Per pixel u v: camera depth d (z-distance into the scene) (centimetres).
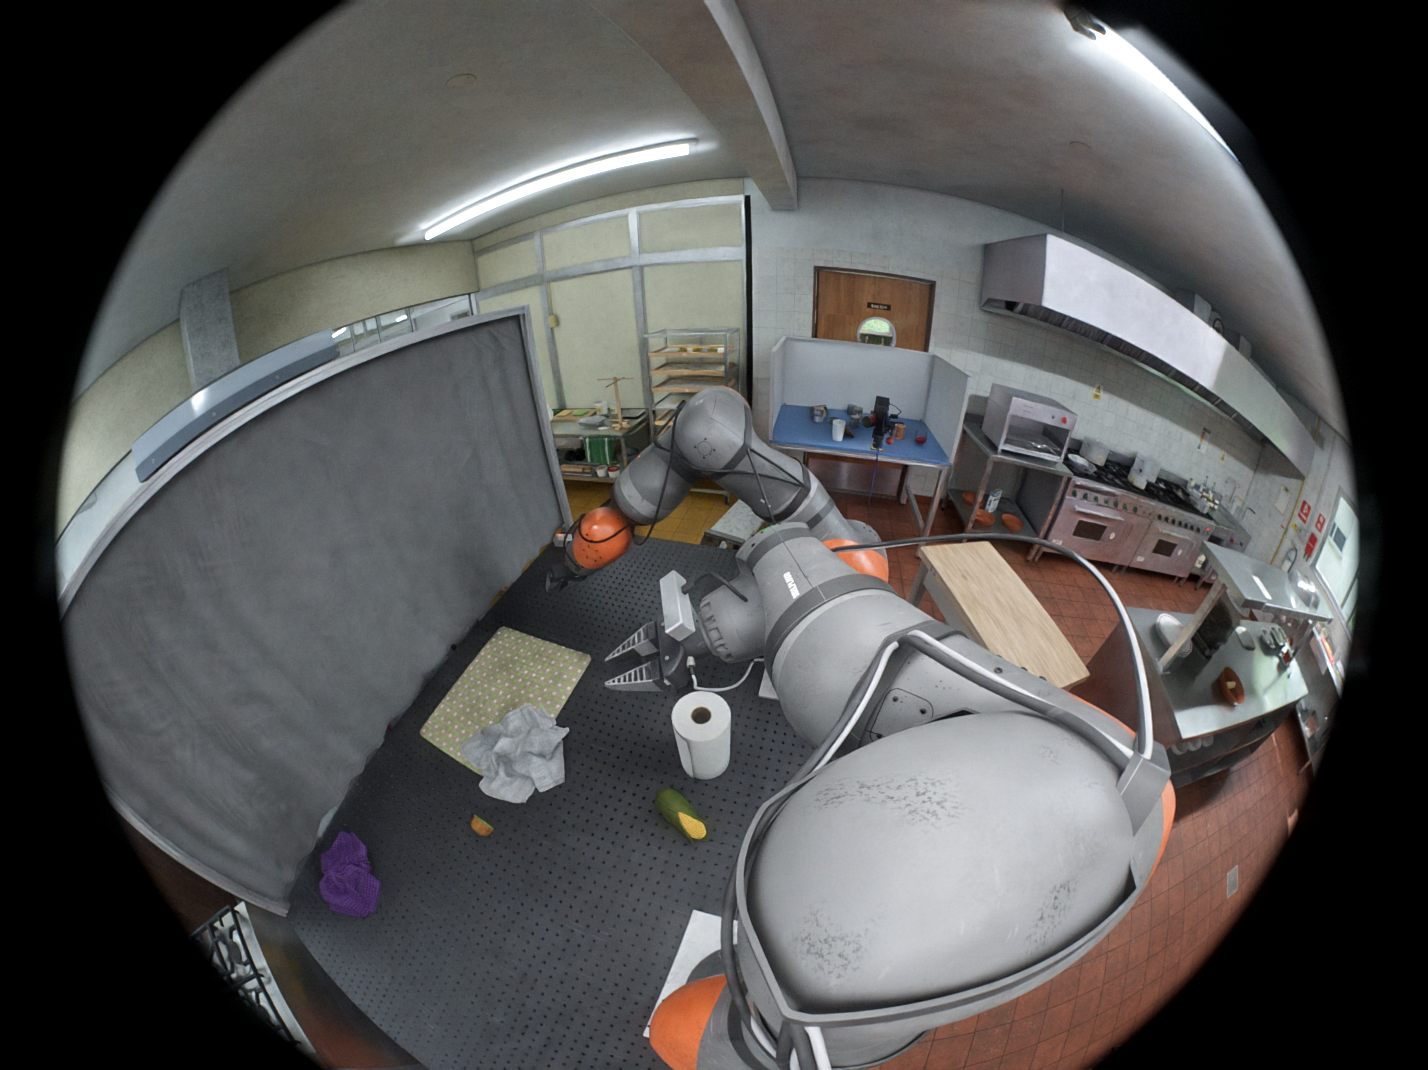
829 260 247.0
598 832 68.7
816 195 216.7
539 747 84.2
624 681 49.9
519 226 275.0
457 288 297.1
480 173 136.0
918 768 9.6
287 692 52.5
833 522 72.0
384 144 62.5
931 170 146.4
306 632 60.3
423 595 98.5
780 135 119.6
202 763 22.4
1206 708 52.9
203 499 31.5
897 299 253.3
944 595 156.6
